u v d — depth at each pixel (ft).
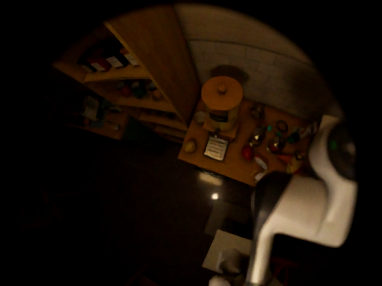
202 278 5.848
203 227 5.947
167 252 6.404
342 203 0.297
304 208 0.441
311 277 4.183
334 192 0.321
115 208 7.387
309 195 0.442
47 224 5.752
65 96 5.164
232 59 1.781
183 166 6.290
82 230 8.403
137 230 6.923
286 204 0.499
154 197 6.665
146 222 6.769
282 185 0.535
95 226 7.928
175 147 6.426
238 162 2.828
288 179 0.541
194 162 3.103
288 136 2.447
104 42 1.854
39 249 6.809
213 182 5.889
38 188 6.771
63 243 8.330
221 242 2.897
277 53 1.261
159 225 6.556
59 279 7.188
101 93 2.562
